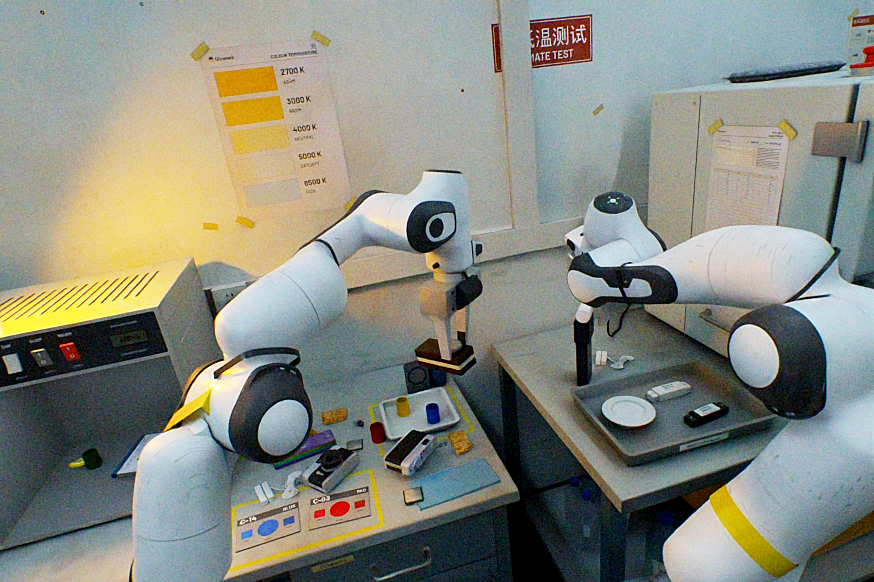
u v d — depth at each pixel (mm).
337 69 1261
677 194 1388
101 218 1236
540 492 1931
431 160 1401
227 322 622
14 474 1106
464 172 1437
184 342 1060
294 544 965
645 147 1559
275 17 1189
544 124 1450
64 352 927
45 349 922
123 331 948
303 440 622
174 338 1003
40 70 1107
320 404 1411
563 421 1213
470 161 1430
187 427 621
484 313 1609
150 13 1124
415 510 1008
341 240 833
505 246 1521
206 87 1200
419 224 803
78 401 1310
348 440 1245
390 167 1378
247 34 1186
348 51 1254
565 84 1426
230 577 913
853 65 1020
